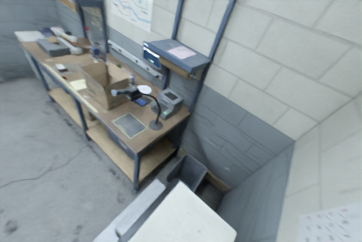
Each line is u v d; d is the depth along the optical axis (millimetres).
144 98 1574
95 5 1625
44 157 1780
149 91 1663
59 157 1819
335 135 750
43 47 1671
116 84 1229
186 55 1133
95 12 1841
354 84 813
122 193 1714
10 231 1317
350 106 811
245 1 926
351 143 622
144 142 1211
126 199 1682
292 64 926
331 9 744
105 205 1597
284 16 852
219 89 1310
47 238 1337
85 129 1904
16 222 1362
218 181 1848
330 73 846
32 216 1412
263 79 1062
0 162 1648
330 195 542
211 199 1905
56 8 2382
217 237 622
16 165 1661
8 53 2287
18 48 2333
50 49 1634
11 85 2394
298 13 815
